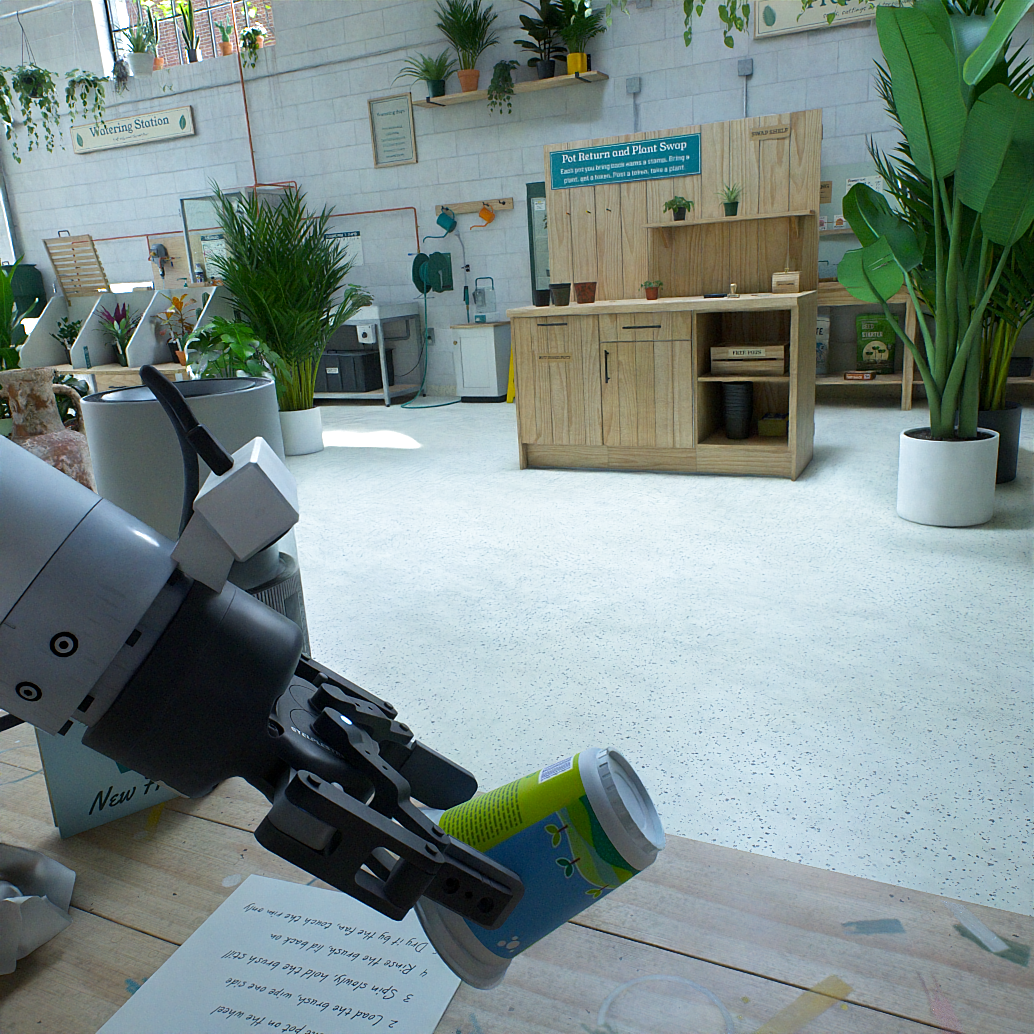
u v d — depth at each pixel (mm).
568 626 2819
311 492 4851
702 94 6659
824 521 3731
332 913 478
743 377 4414
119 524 315
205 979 439
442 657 2653
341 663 2658
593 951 442
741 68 6457
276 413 1196
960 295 3488
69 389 2581
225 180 8772
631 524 3870
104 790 572
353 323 7780
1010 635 2552
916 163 3299
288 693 361
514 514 4150
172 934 473
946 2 3569
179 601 320
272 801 318
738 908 465
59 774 554
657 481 4591
